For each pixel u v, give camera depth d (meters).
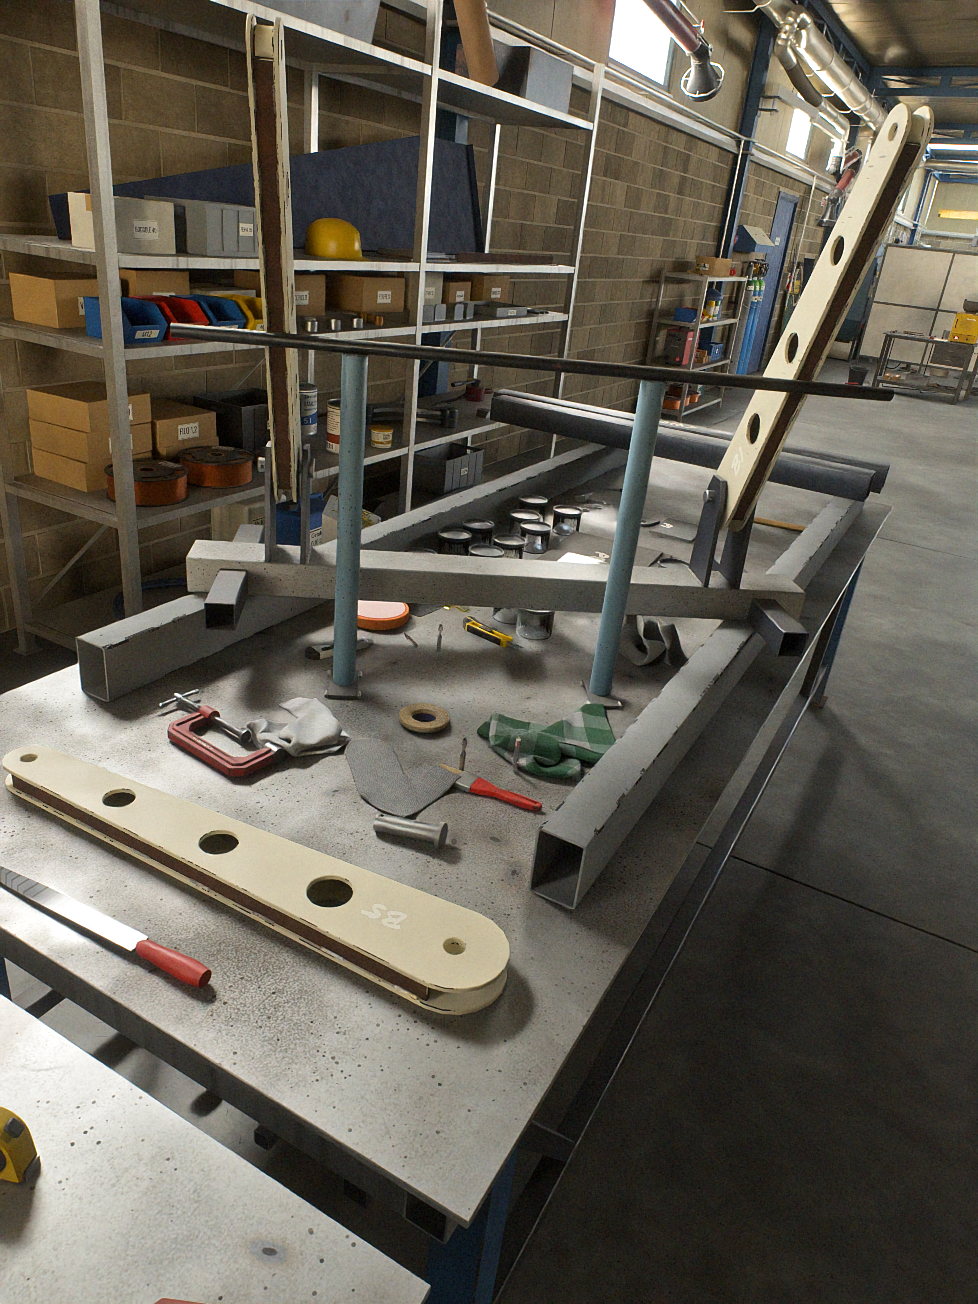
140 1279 0.841
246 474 3.683
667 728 1.641
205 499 3.468
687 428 3.742
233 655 1.986
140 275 3.406
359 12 3.538
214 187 3.783
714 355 10.540
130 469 3.086
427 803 1.557
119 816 1.375
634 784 1.468
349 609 1.822
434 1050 1.104
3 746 1.588
